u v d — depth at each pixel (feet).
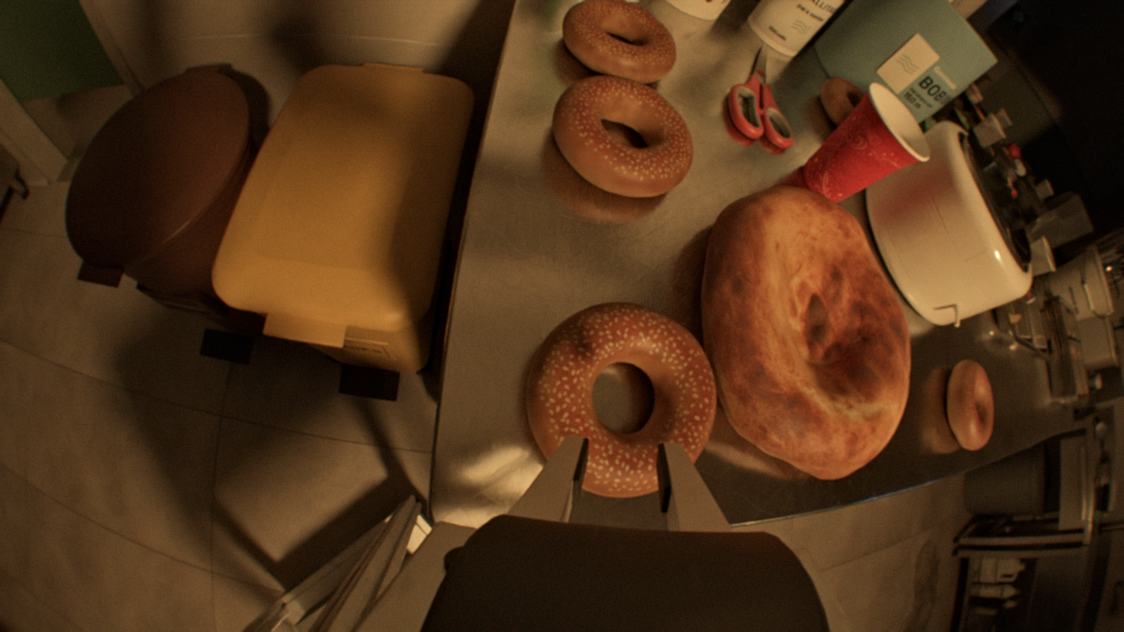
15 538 1.334
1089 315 1.776
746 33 1.368
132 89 1.853
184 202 1.393
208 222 1.572
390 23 1.892
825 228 0.908
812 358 0.835
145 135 1.341
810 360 0.830
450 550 0.171
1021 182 2.930
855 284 0.918
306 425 3.058
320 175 1.590
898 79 1.212
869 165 0.900
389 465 3.158
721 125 1.085
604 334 0.663
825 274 0.899
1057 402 1.507
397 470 3.164
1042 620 2.150
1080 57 2.875
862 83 1.352
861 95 1.307
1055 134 4.174
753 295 0.724
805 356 0.829
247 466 2.788
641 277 0.844
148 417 2.575
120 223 1.233
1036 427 1.350
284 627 2.406
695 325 0.844
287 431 2.992
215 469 2.683
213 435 2.763
